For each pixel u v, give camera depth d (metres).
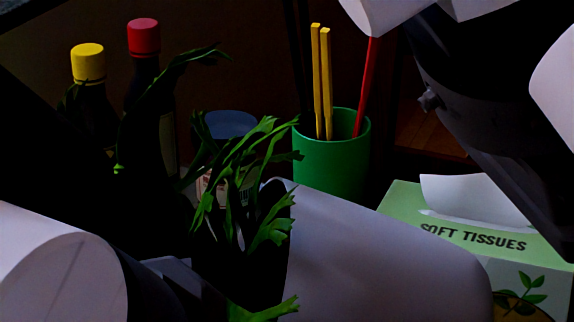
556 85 0.330
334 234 0.758
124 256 0.372
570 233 0.487
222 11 1.522
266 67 1.676
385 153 1.494
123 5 1.311
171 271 0.468
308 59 1.069
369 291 0.748
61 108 0.614
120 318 0.294
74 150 0.335
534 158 0.467
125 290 0.292
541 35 0.393
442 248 0.807
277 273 0.780
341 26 1.895
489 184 1.008
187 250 0.776
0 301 0.247
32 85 1.193
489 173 0.537
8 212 0.272
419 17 0.414
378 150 1.496
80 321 0.277
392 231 0.792
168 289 0.397
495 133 0.440
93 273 0.277
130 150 0.728
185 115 1.493
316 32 0.982
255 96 1.664
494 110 0.426
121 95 1.347
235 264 0.781
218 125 1.142
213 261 0.748
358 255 0.756
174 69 0.704
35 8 1.124
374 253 0.764
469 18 0.380
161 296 0.381
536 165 0.465
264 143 1.726
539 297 0.970
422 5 0.369
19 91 0.310
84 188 0.343
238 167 0.812
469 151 0.547
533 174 0.469
